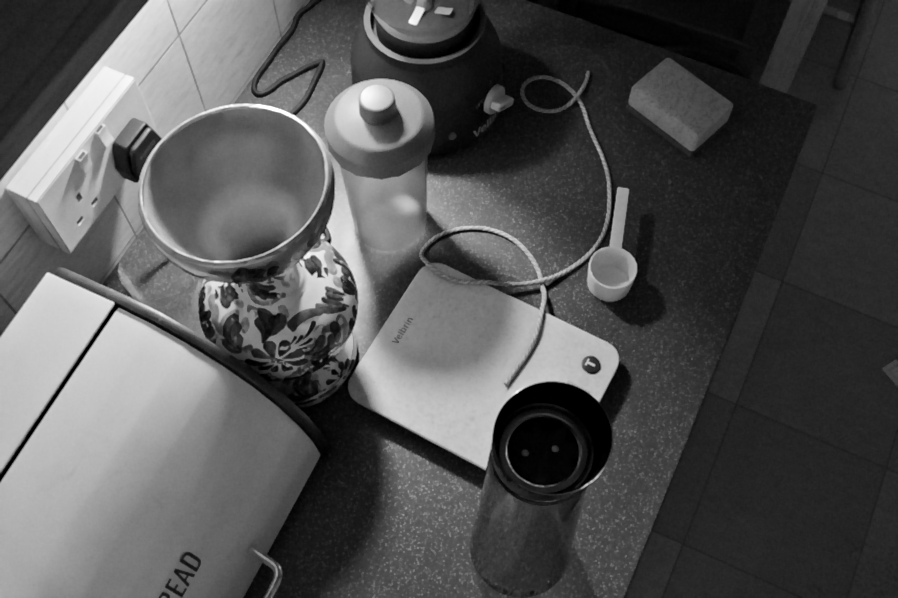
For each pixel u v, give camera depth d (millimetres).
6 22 521
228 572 831
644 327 998
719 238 1045
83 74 521
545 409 668
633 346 988
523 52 1163
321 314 850
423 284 1002
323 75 1150
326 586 883
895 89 2281
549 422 665
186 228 765
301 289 845
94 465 764
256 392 838
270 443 850
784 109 1122
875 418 1911
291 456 875
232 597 847
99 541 750
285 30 1182
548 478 647
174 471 788
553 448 656
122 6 529
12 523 736
